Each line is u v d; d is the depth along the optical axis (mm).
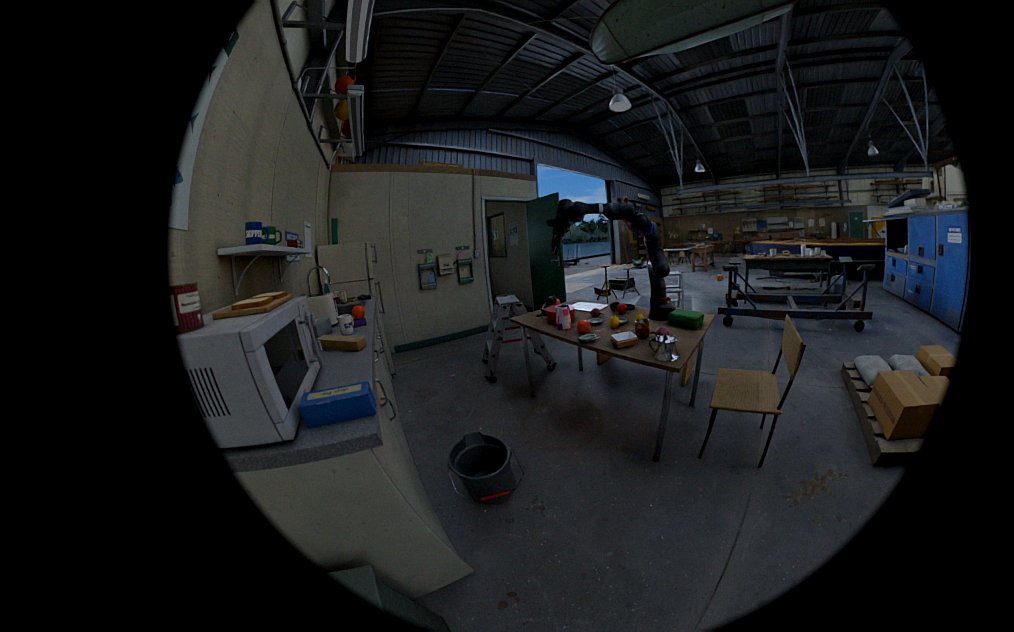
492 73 4029
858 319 1308
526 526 592
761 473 608
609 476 905
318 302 810
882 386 411
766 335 2117
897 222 1531
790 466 549
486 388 1888
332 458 205
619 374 2061
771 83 4378
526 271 4467
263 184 479
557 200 3441
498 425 1385
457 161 5944
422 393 1666
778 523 299
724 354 2011
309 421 225
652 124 8522
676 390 1637
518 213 4507
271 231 472
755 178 10519
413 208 2692
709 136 8417
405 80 3154
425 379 1916
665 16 1459
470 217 3321
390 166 2407
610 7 1636
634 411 1479
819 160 6924
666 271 1381
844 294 1757
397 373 1930
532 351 2729
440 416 1396
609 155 11018
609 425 1362
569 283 7309
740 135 7687
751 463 702
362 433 282
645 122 8264
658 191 15001
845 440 454
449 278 3075
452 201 3108
